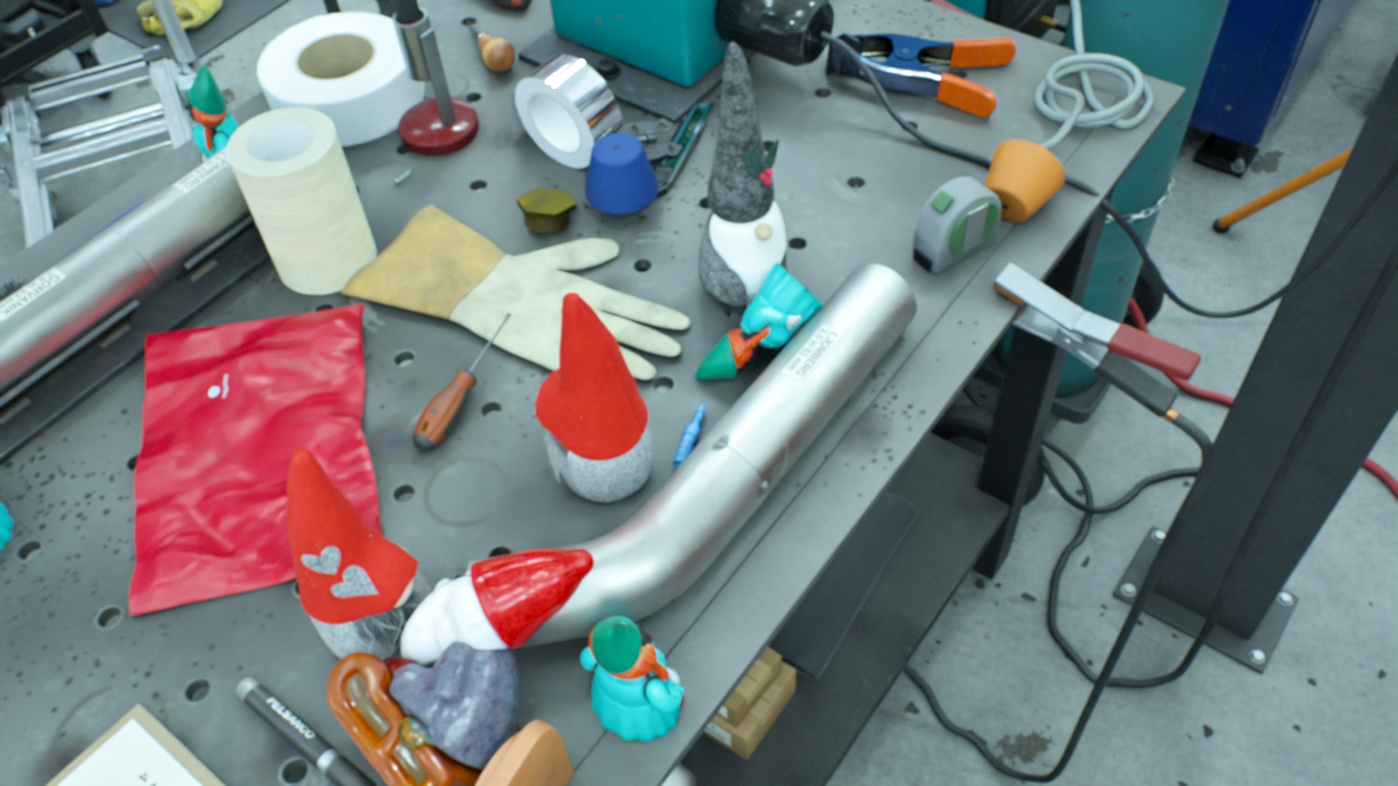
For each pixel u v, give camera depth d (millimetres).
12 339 935
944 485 1697
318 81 1177
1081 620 1798
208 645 844
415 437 930
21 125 2252
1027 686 1735
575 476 875
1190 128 2512
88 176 2587
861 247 1068
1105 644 1771
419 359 1008
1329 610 1789
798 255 1065
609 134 1073
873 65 1185
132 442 965
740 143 903
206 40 2888
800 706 1495
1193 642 1647
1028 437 1550
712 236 971
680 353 998
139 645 846
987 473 1653
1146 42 1408
